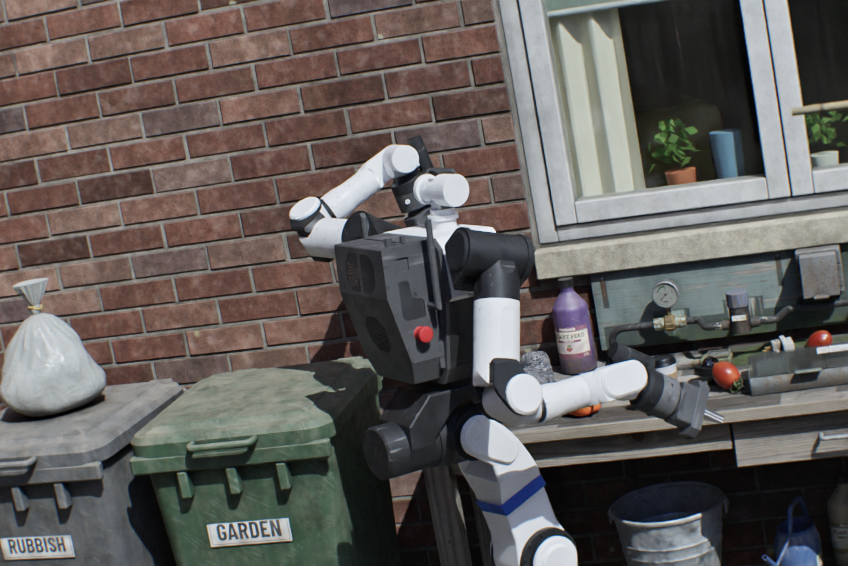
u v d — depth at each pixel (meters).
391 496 4.205
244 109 4.325
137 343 4.552
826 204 4.094
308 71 4.263
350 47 4.227
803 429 3.643
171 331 4.525
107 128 4.428
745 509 4.260
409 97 4.221
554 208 4.246
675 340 4.181
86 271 4.539
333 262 4.366
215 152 4.373
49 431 3.930
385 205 4.297
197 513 3.836
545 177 4.245
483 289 3.250
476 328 3.249
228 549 3.846
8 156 4.517
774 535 4.258
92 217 4.498
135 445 3.801
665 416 3.399
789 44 4.014
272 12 4.249
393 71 4.214
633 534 3.927
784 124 4.062
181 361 4.534
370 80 4.229
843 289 3.998
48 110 4.456
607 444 3.757
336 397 3.856
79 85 4.417
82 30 4.382
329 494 3.765
